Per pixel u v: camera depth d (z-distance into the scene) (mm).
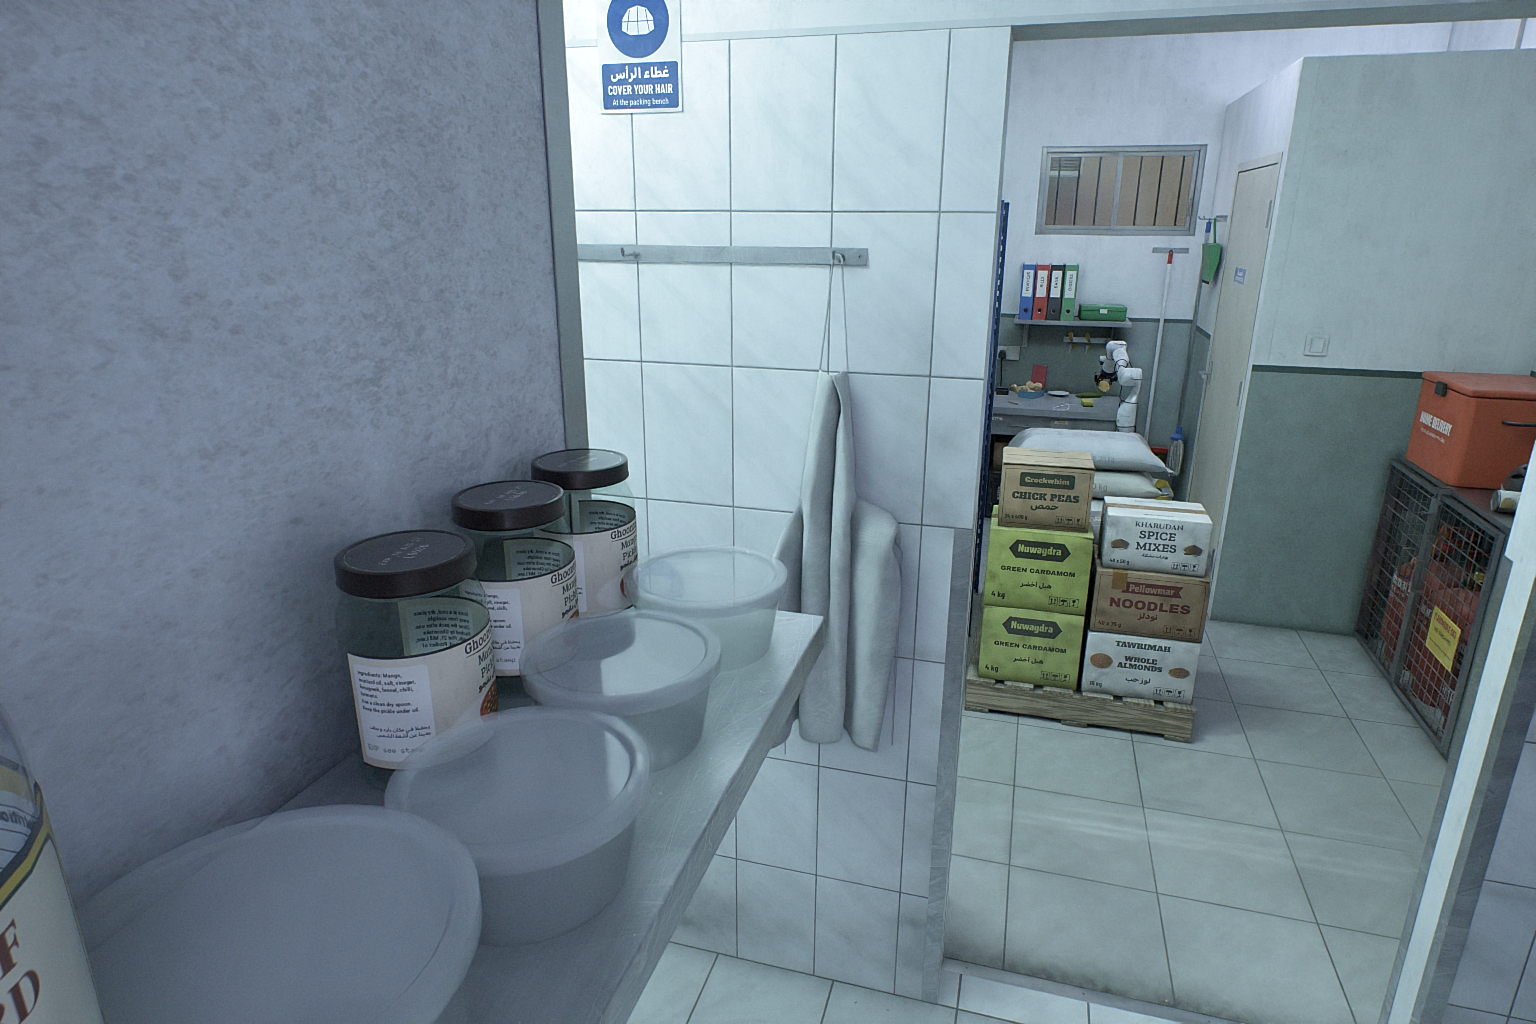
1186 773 3052
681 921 2298
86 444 328
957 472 1761
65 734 330
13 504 306
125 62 329
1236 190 4536
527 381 610
